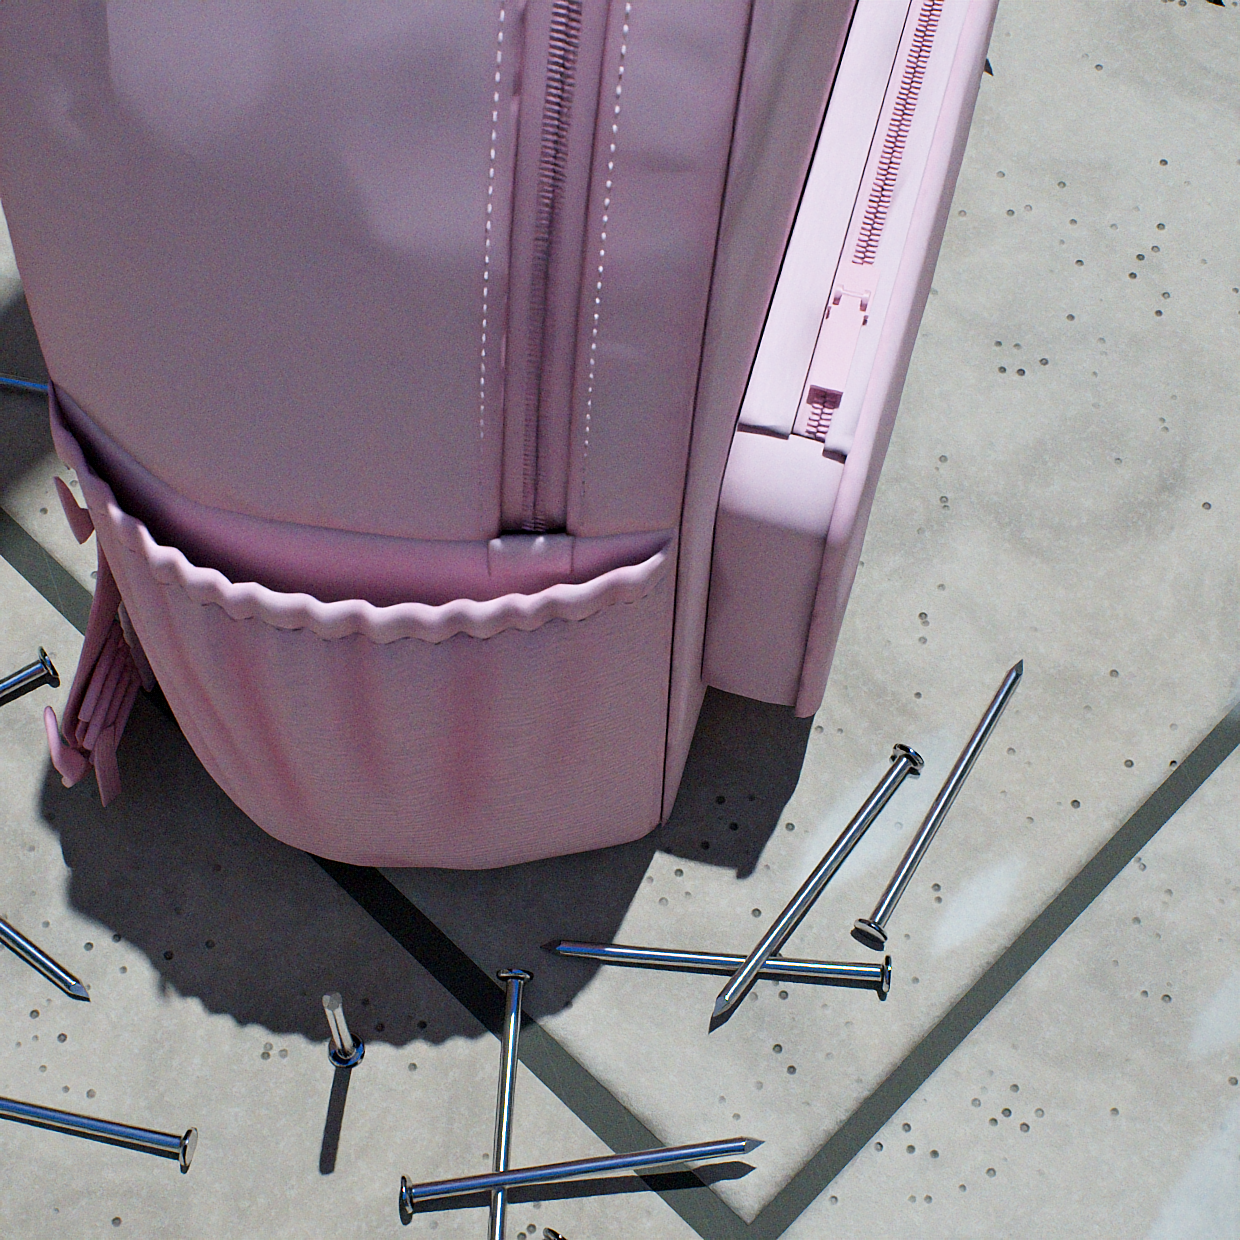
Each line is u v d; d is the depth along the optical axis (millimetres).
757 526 558
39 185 450
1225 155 757
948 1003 654
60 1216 631
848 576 593
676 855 668
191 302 455
